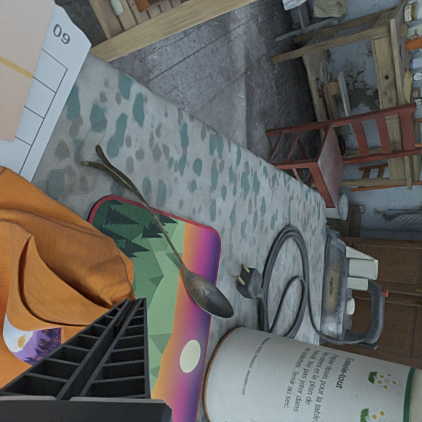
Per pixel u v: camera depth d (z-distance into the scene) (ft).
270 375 1.170
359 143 7.033
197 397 1.244
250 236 1.573
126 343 0.437
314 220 2.238
